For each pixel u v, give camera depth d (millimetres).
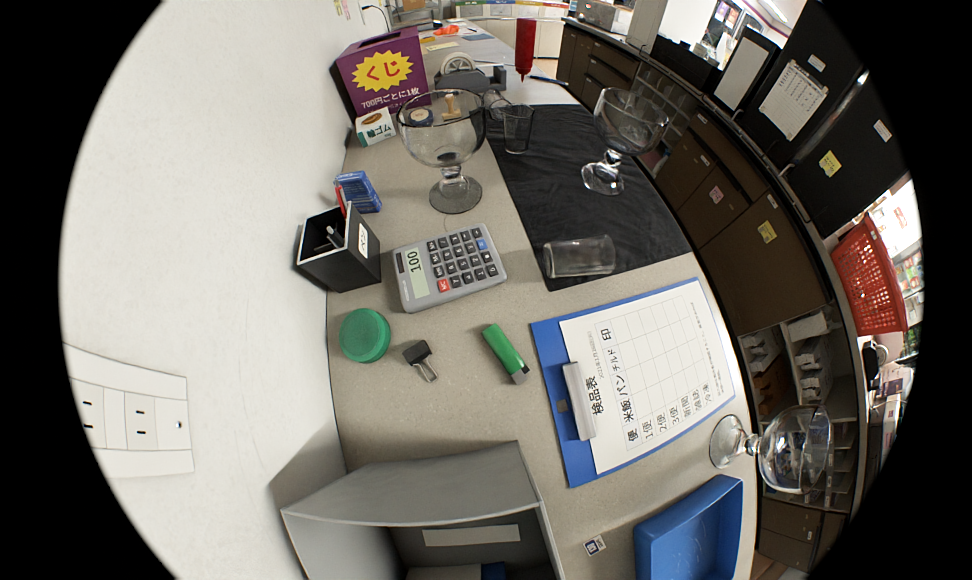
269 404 158
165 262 74
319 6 241
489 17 1849
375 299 322
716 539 140
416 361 282
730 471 194
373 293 325
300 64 242
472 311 314
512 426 258
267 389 162
